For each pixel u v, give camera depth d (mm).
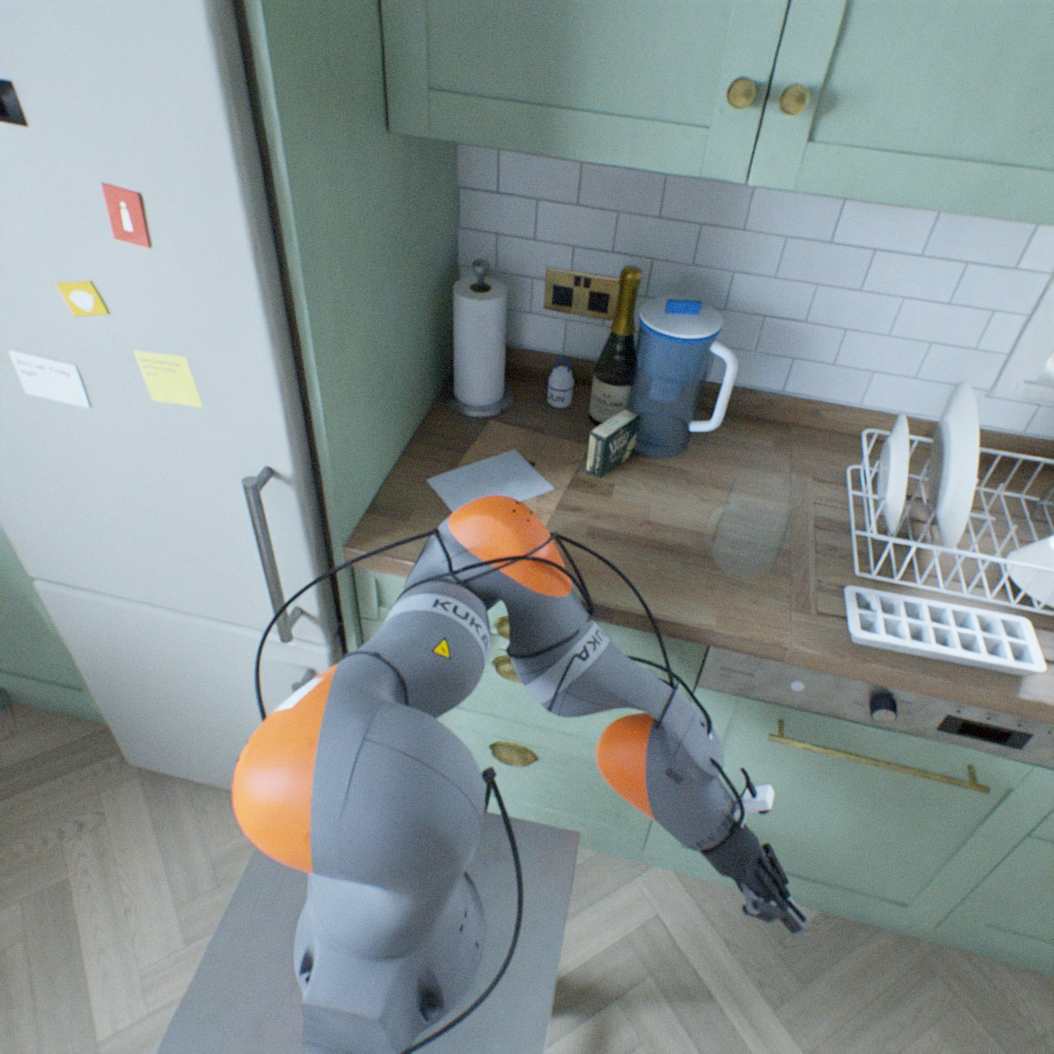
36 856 1789
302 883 1077
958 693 1158
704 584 1262
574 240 1484
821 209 1350
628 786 1094
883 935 1776
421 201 1305
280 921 1040
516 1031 965
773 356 1540
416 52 1043
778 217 1374
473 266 1420
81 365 1099
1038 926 1553
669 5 952
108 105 846
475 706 1527
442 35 1030
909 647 1158
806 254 1403
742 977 1692
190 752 1795
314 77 902
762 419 1623
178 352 1043
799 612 1233
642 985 1667
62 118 869
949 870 1490
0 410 1197
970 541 1381
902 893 1595
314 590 1306
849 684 1232
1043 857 1397
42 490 1300
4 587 1641
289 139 876
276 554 1267
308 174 931
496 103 1060
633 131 1042
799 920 1119
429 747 751
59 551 1401
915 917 1626
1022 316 1388
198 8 763
